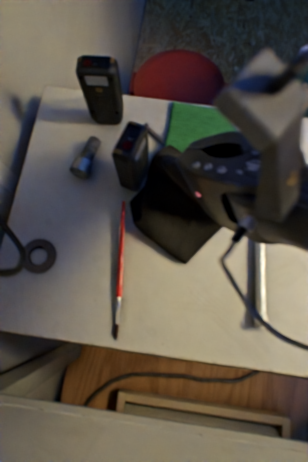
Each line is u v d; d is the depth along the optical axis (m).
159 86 0.944
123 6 1.087
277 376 0.907
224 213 0.287
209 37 1.480
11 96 0.456
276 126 0.144
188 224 0.436
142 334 0.403
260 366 0.394
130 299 0.414
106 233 0.436
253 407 0.886
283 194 0.189
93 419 0.356
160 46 1.465
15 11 0.437
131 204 0.445
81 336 0.402
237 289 0.234
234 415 0.840
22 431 0.303
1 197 0.468
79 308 0.411
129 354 0.920
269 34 1.486
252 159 0.244
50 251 0.424
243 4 1.530
